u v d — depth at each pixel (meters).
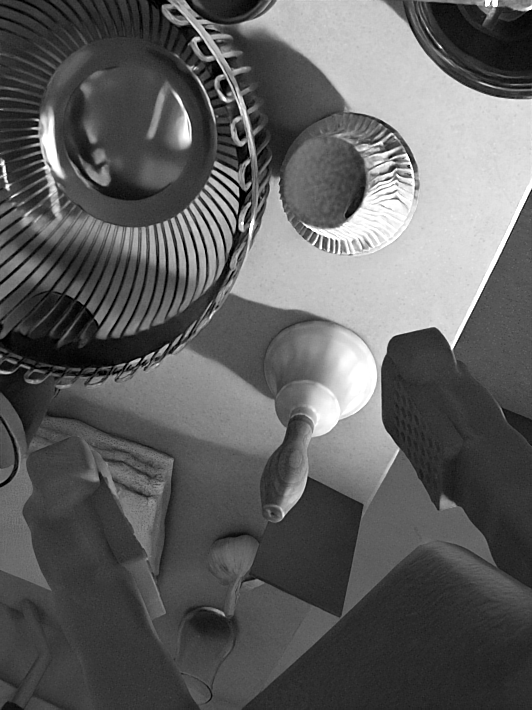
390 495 1.156
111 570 0.135
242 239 0.341
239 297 0.499
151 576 0.142
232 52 0.332
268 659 0.685
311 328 0.488
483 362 1.466
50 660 0.683
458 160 0.420
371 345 0.493
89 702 0.697
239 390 0.536
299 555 0.486
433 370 0.174
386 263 0.462
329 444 0.540
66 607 0.130
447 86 0.400
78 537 0.145
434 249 0.450
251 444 0.557
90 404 0.577
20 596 0.737
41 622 0.763
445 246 0.447
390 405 0.185
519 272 1.357
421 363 0.173
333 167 0.372
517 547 0.134
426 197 0.435
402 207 0.398
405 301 0.472
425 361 0.173
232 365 0.527
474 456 0.154
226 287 0.341
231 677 0.715
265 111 0.433
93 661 0.119
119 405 0.570
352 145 0.366
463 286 0.457
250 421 0.547
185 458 0.580
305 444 0.425
